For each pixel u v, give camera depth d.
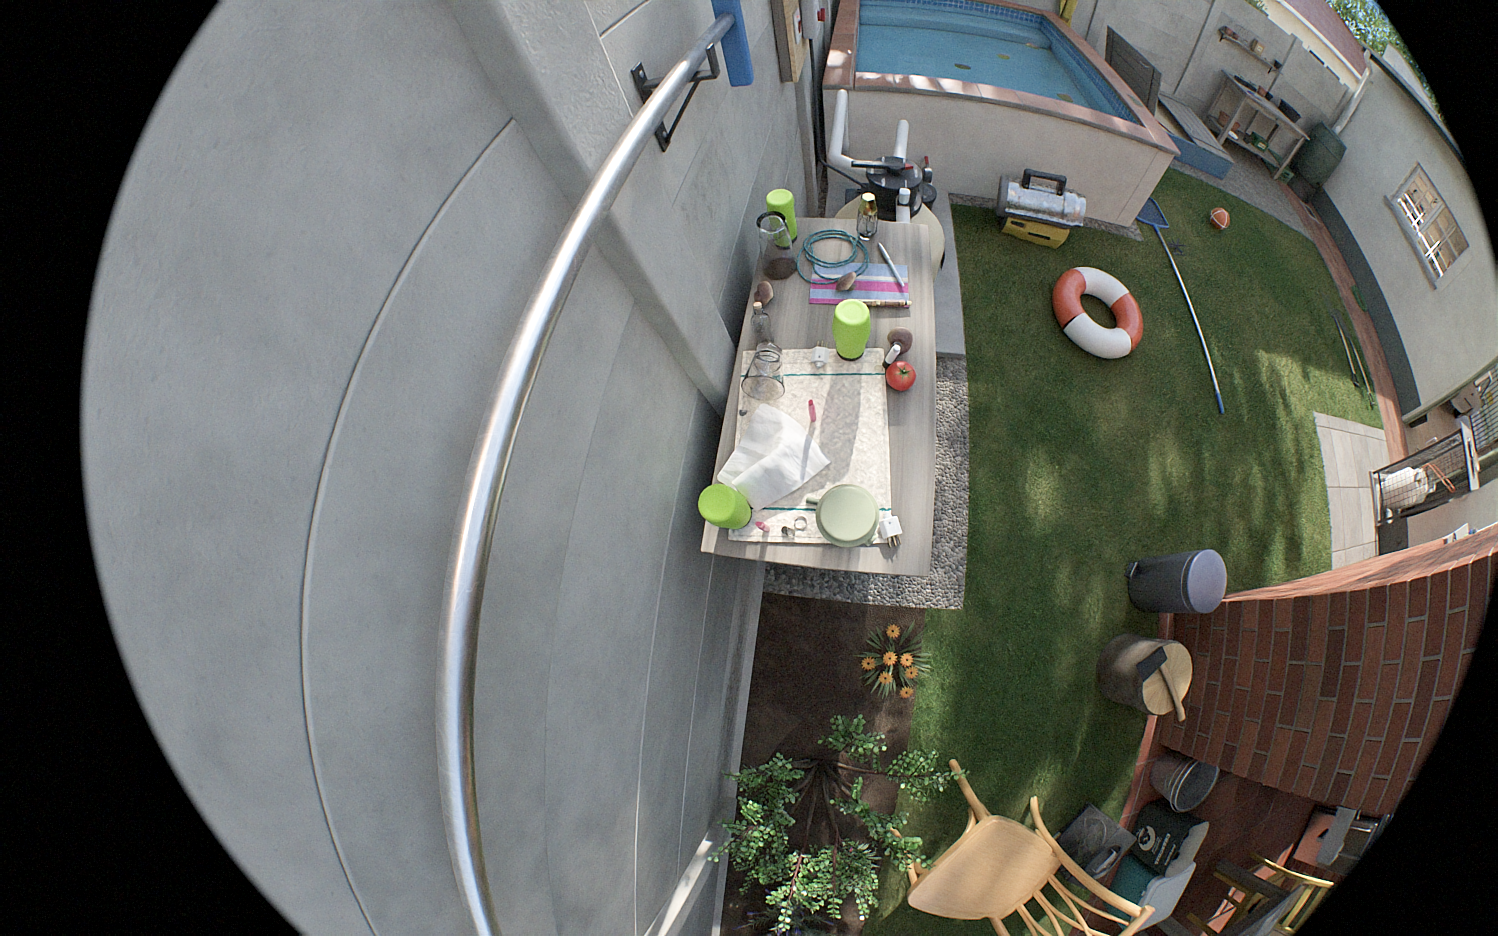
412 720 0.188
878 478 0.751
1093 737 1.159
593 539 0.496
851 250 0.947
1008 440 1.672
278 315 0.111
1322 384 1.499
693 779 0.870
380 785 0.129
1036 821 0.934
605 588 0.524
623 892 0.426
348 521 0.170
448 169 0.216
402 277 0.203
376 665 0.171
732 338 1.042
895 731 1.312
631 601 0.600
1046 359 1.756
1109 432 1.628
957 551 1.539
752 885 1.069
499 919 0.154
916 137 1.892
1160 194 2.143
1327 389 1.478
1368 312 1.592
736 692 1.356
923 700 1.347
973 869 0.725
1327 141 1.326
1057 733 1.210
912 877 0.803
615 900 0.392
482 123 0.231
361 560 0.177
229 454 0.082
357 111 0.118
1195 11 1.455
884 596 1.509
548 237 0.355
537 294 0.267
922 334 0.850
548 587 0.397
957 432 1.708
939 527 1.580
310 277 0.129
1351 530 1.110
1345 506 1.183
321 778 0.081
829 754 1.292
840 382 0.824
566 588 0.435
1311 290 1.768
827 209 2.162
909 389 0.810
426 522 0.242
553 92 0.256
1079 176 1.836
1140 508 1.490
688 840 0.796
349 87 0.103
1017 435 1.666
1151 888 0.546
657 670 0.689
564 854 0.320
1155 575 1.220
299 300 0.124
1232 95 2.047
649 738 0.635
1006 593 1.456
